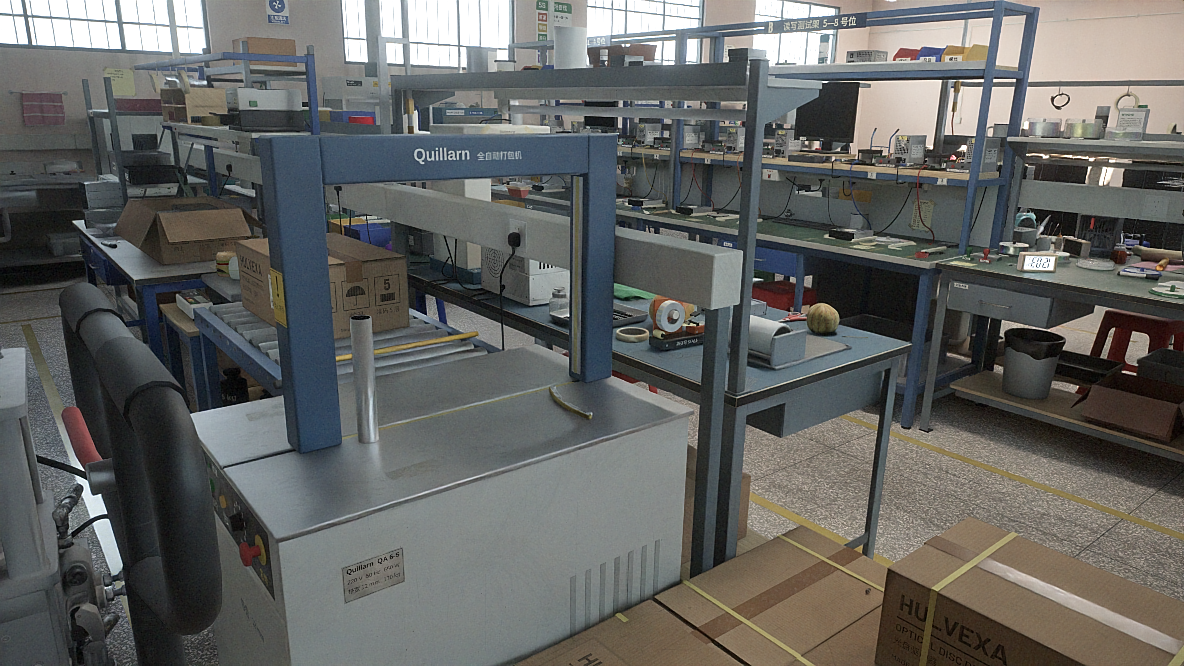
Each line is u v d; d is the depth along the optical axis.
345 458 1.484
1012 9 3.352
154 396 0.420
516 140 1.631
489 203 2.445
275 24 7.262
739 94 1.888
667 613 1.706
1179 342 3.978
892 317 4.411
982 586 1.449
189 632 0.436
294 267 1.406
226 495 1.466
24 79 6.221
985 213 3.770
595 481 1.629
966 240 3.556
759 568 1.880
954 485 3.081
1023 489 3.059
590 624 1.720
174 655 0.607
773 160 4.318
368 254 2.318
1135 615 1.374
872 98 12.933
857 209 4.015
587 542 1.655
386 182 1.497
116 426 0.550
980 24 11.428
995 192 3.718
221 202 3.516
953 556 1.546
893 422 3.696
